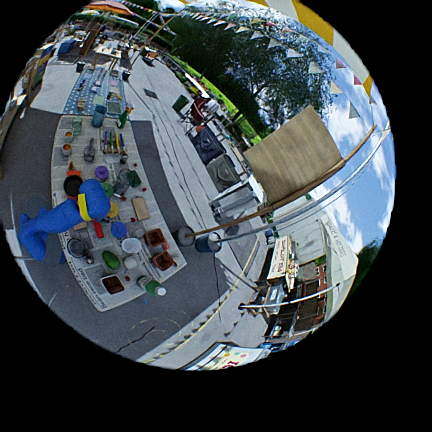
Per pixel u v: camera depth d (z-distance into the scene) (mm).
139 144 1841
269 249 3172
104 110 659
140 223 612
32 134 487
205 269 1425
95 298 199
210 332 649
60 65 816
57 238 389
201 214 2004
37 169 532
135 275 419
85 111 632
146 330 401
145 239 558
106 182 583
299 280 2378
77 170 472
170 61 10601
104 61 2196
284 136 721
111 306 219
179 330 560
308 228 3278
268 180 824
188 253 1428
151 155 1913
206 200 2289
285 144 724
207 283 1287
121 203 593
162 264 532
